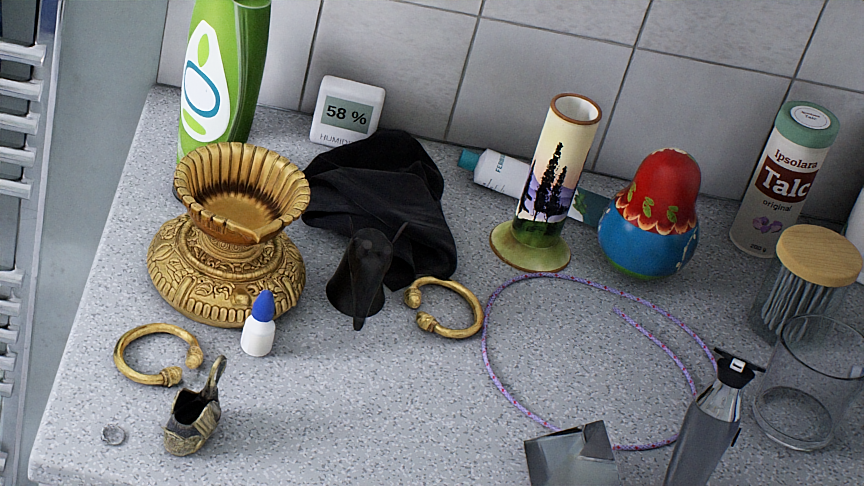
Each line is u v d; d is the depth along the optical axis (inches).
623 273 62.89
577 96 61.07
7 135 73.41
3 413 78.63
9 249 77.28
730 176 67.53
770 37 63.60
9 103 72.37
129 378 56.25
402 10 65.82
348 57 67.54
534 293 62.38
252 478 53.69
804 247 60.18
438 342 59.69
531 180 62.15
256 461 54.28
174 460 53.91
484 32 65.73
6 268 73.21
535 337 60.48
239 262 59.03
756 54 64.12
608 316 61.84
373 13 66.14
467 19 65.53
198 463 53.93
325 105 66.82
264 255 59.56
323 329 59.54
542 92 66.84
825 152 62.77
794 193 63.64
